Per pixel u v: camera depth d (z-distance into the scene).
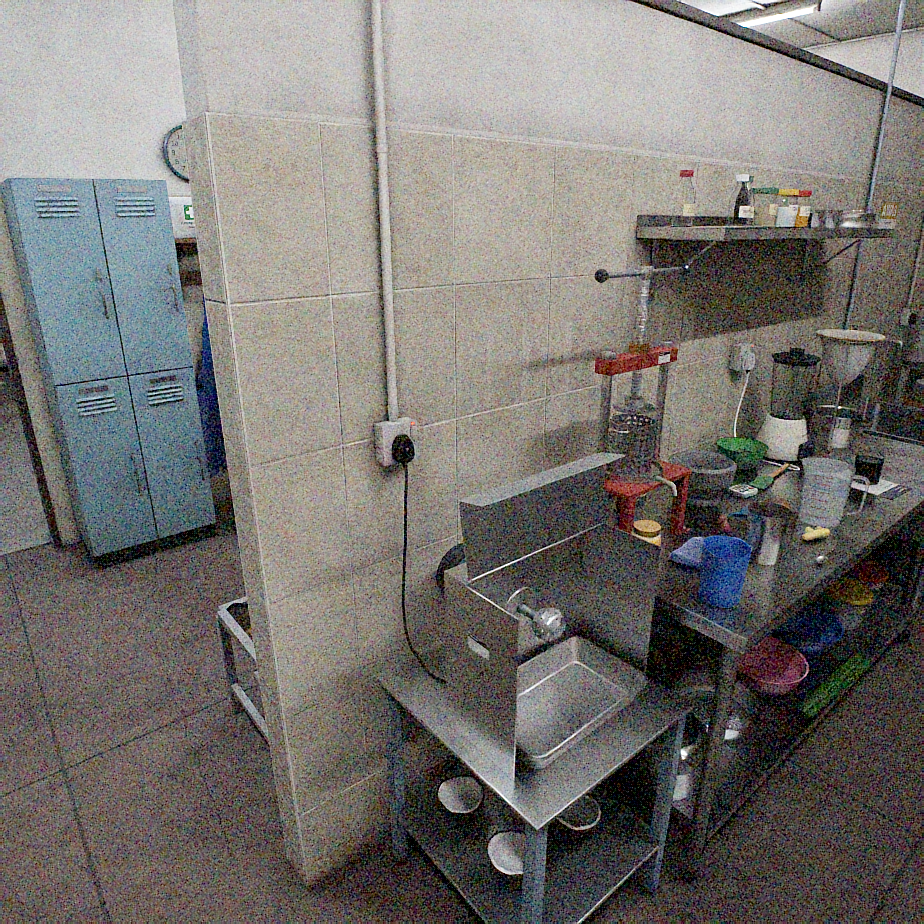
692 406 2.142
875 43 4.759
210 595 2.917
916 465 2.186
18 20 2.674
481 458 1.576
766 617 1.346
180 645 2.565
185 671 2.413
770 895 1.572
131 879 1.622
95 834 1.746
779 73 1.963
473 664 1.213
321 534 1.338
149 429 3.091
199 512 3.365
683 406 2.106
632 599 1.401
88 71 2.885
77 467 2.931
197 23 0.951
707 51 1.715
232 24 0.980
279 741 1.467
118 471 3.051
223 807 1.837
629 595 1.405
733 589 1.359
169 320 3.016
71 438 2.883
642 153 1.659
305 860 1.565
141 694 2.291
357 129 1.150
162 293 2.964
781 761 1.802
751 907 1.545
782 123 2.048
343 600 1.422
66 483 3.299
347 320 1.243
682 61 1.662
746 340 2.257
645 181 1.687
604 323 1.735
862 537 1.684
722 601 1.372
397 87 1.182
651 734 1.304
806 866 1.643
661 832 1.501
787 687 1.946
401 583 1.520
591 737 1.299
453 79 1.252
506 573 1.333
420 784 1.769
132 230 2.813
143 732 2.115
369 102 1.156
